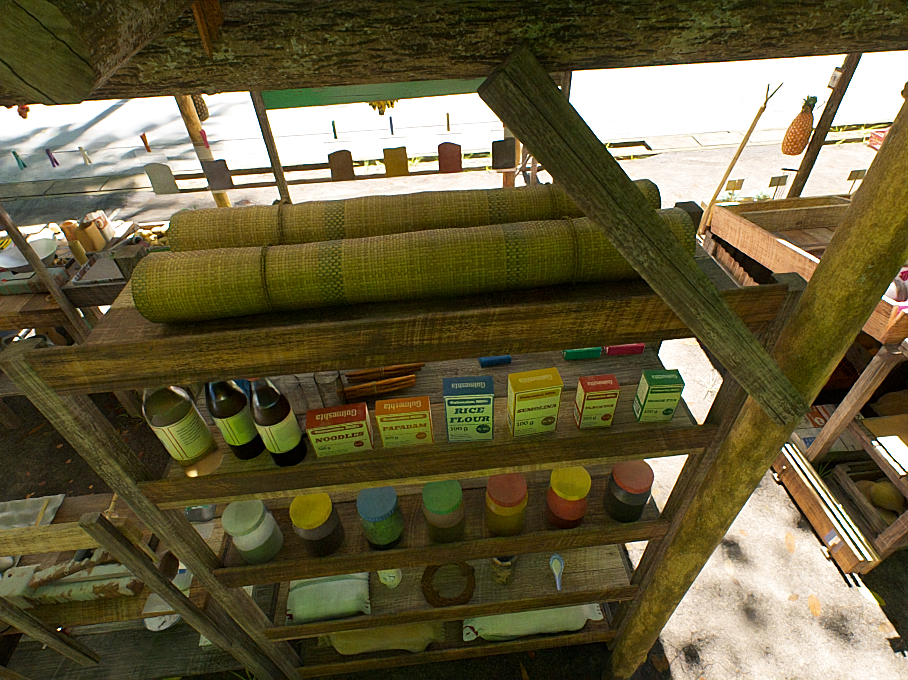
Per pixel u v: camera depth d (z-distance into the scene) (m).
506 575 1.495
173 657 1.701
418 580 1.594
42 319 2.323
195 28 0.357
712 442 1.008
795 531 2.199
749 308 0.767
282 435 0.949
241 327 0.828
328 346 0.736
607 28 0.378
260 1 0.360
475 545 1.202
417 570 1.618
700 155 5.327
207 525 1.464
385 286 0.790
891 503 2.083
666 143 5.525
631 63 0.409
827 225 2.788
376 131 6.155
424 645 1.728
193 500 0.970
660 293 0.533
